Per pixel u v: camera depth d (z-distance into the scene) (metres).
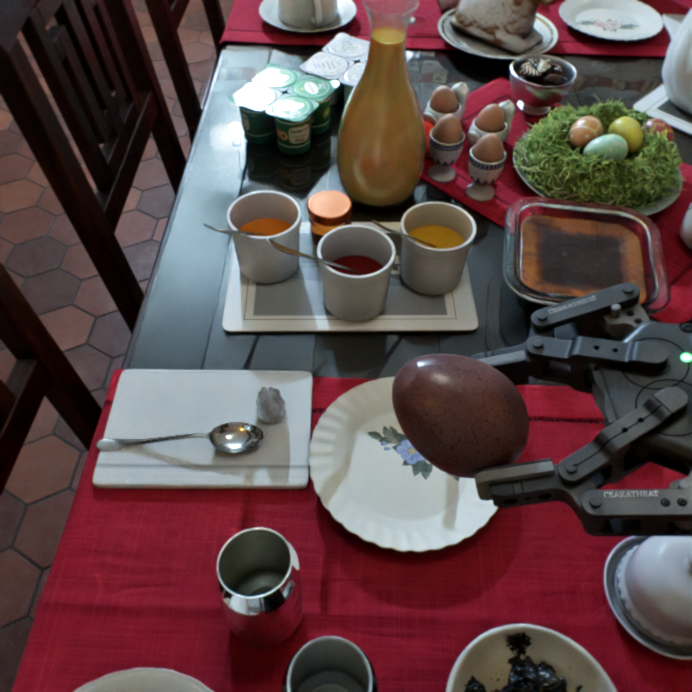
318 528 0.632
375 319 0.800
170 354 0.774
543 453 0.688
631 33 1.282
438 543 0.604
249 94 1.001
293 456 0.672
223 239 0.903
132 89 1.096
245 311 0.805
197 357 0.772
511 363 0.352
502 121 0.992
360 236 0.793
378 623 0.577
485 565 0.612
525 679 0.536
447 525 0.620
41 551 1.393
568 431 0.706
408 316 0.804
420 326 0.794
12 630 1.291
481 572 0.607
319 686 0.544
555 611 0.586
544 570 0.609
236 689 0.542
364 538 0.605
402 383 0.319
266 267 0.808
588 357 0.335
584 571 0.609
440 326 0.795
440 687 0.545
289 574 0.493
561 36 1.280
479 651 0.546
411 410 0.316
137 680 0.527
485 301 0.837
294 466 0.665
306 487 0.659
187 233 0.910
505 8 1.172
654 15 1.303
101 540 0.619
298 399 0.717
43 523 1.432
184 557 0.611
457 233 0.829
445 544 0.602
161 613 0.578
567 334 0.375
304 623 0.575
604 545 0.626
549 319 0.361
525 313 0.826
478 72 1.203
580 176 0.899
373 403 0.709
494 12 1.194
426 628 0.575
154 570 0.603
